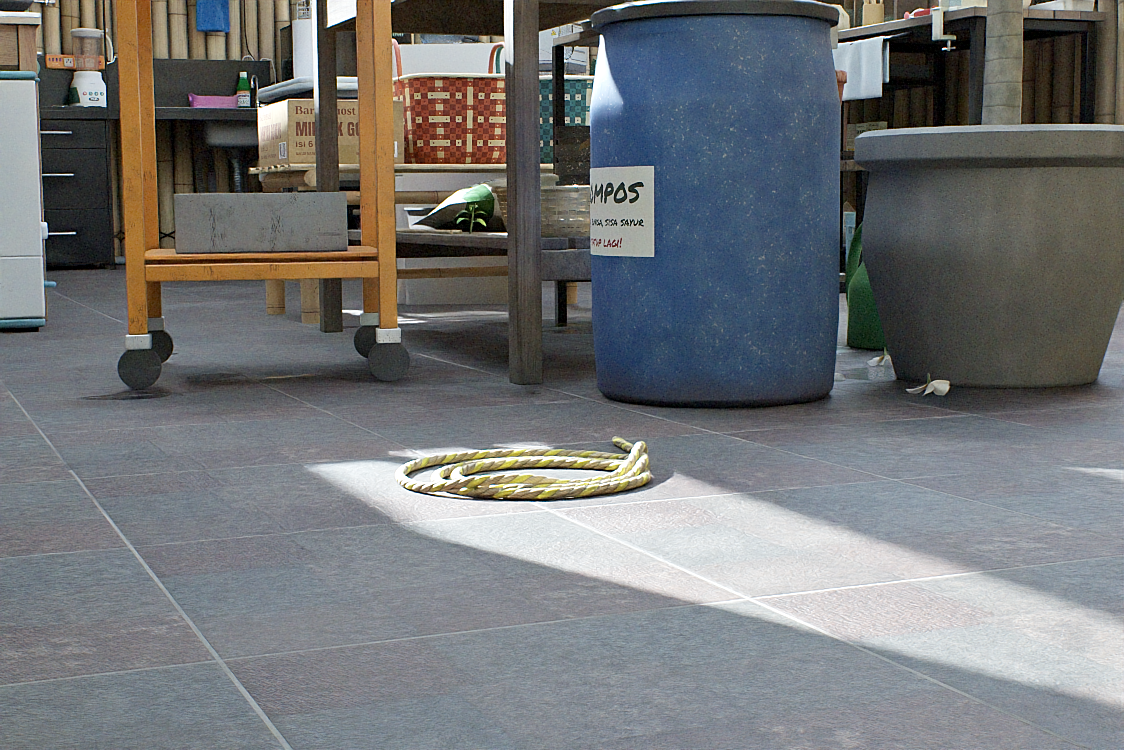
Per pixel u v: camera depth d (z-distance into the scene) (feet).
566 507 5.342
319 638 3.763
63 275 23.760
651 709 3.213
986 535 4.831
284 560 4.591
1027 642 3.667
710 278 7.723
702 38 7.658
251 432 7.179
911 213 8.534
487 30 12.991
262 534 4.957
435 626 3.859
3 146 12.816
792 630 3.790
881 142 8.614
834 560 4.519
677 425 7.260
